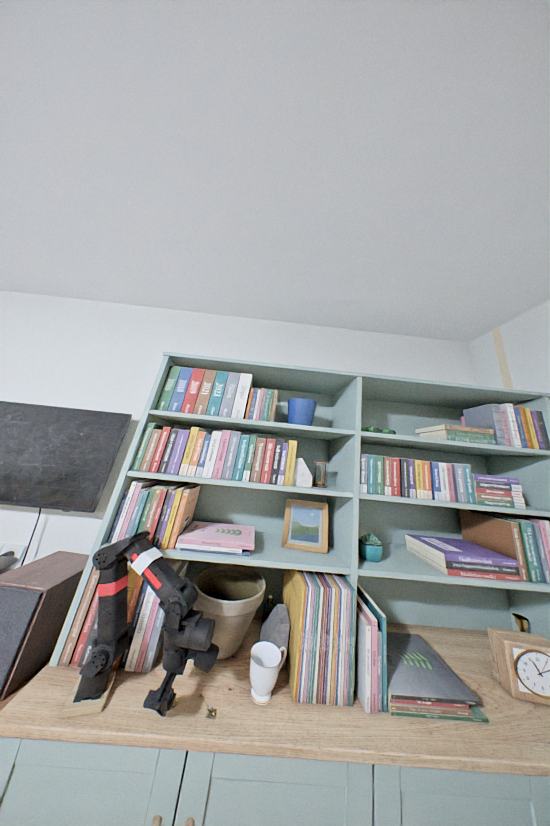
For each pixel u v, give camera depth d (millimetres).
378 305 1158
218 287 1144
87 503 923
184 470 789
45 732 460
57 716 484
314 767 472
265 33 447
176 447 807
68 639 609
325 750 473
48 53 496
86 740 460
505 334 1184
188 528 807
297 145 601
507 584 709
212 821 445
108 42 475
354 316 1261
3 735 456
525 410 934
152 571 579
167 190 736
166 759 465
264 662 618
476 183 642
